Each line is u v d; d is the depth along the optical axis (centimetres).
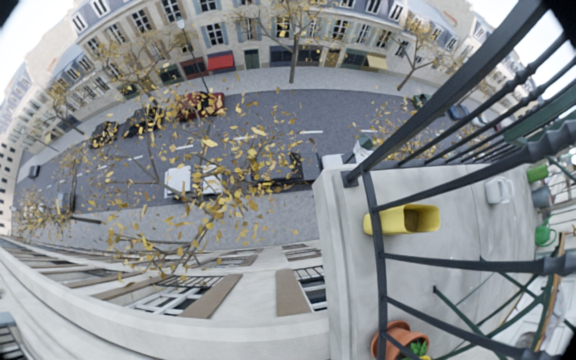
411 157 36.5
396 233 34.3
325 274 65.5
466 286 43.6
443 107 15.8
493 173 10.3
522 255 45.9
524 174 62.3
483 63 7.4
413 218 39.5
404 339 30.3
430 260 20.8
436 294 42.0
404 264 46.1
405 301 43.2
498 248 47.4
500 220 51.0
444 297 38.0
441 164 43.2
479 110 15.7
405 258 27.1
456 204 51.5
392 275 45.3
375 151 34.3
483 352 22.2
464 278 44.5
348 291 48.7
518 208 53.8
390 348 31.6
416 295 43.6
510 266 7.3
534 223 52.3
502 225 50.4
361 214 49.3
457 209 51.1
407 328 39.3
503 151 34.2
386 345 34.0
